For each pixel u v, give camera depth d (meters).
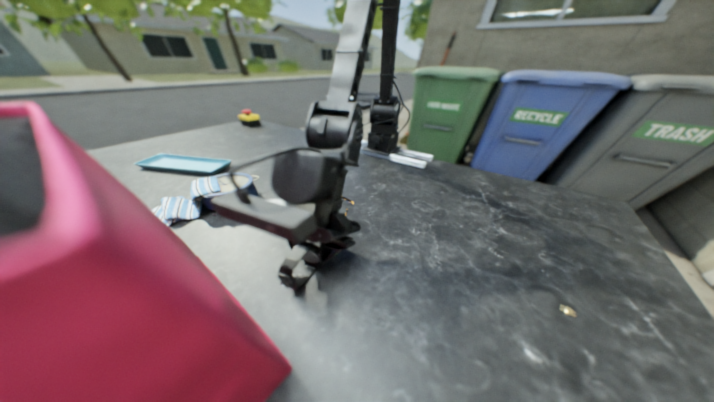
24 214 0.193
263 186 0.547
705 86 0.985
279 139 0.867
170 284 0.079
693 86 1.001
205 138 0.856
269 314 0.275
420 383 0.219
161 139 0.833
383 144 0.690
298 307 0.283
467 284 0.319
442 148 1.904
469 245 0.387
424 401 0.208
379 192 0.536
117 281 0.060
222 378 0.128
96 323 0.060
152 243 0.097
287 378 0.220
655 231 1.461
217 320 0.105
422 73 1.557
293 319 0.270
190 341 0.092
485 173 0.644
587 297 0.306
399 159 0.688
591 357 0.243
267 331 0.258
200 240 0.382
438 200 0.511
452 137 1.784
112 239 0.062
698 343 0.258
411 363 0.234
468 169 0.665
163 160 0.656
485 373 0.228
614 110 1.250
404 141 2.824
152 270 0.073
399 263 0.349
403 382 0.220
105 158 0.670
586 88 1.200
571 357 0.242
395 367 0.230
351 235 0.402
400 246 0.381
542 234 0.417
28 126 0.176
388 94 0.569
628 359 0.242
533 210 0.485
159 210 0.444
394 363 0.233
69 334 0.057
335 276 0.325
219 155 0.712
